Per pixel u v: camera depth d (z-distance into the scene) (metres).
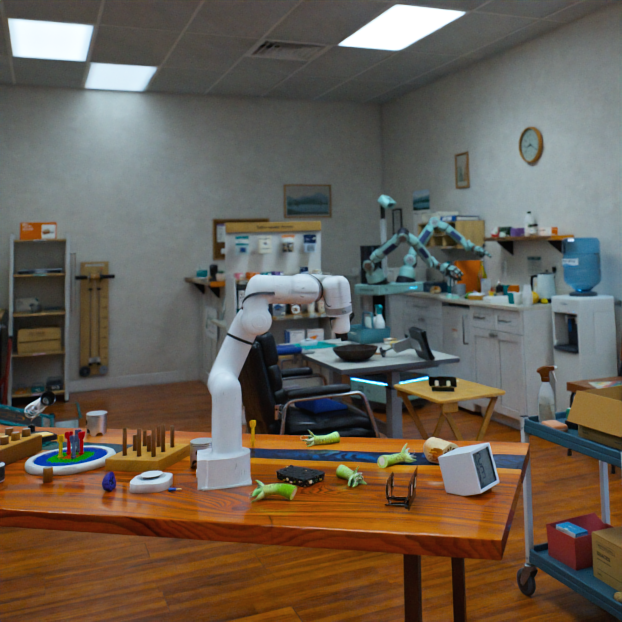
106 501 1.951
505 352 5.662
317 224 6.653
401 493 1.948
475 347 6.054
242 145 8.481
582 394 2.820
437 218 6.802
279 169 8.636
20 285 7.444
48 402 2.601
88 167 7.793
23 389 7.133
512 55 6.656
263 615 2.913
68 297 7.200
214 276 7.160
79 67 6.956
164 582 3.224
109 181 7.867
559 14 5.722
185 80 7.632
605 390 2.913
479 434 3.694
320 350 4.725
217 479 2.028
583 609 2.888
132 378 7.787
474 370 6.052
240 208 8.412
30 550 3.609
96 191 7.806
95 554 3.540
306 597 3.051
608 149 5.515
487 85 7.026
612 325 5.336
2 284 7.380
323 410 3.993
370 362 4.203
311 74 7.523
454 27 5.995
